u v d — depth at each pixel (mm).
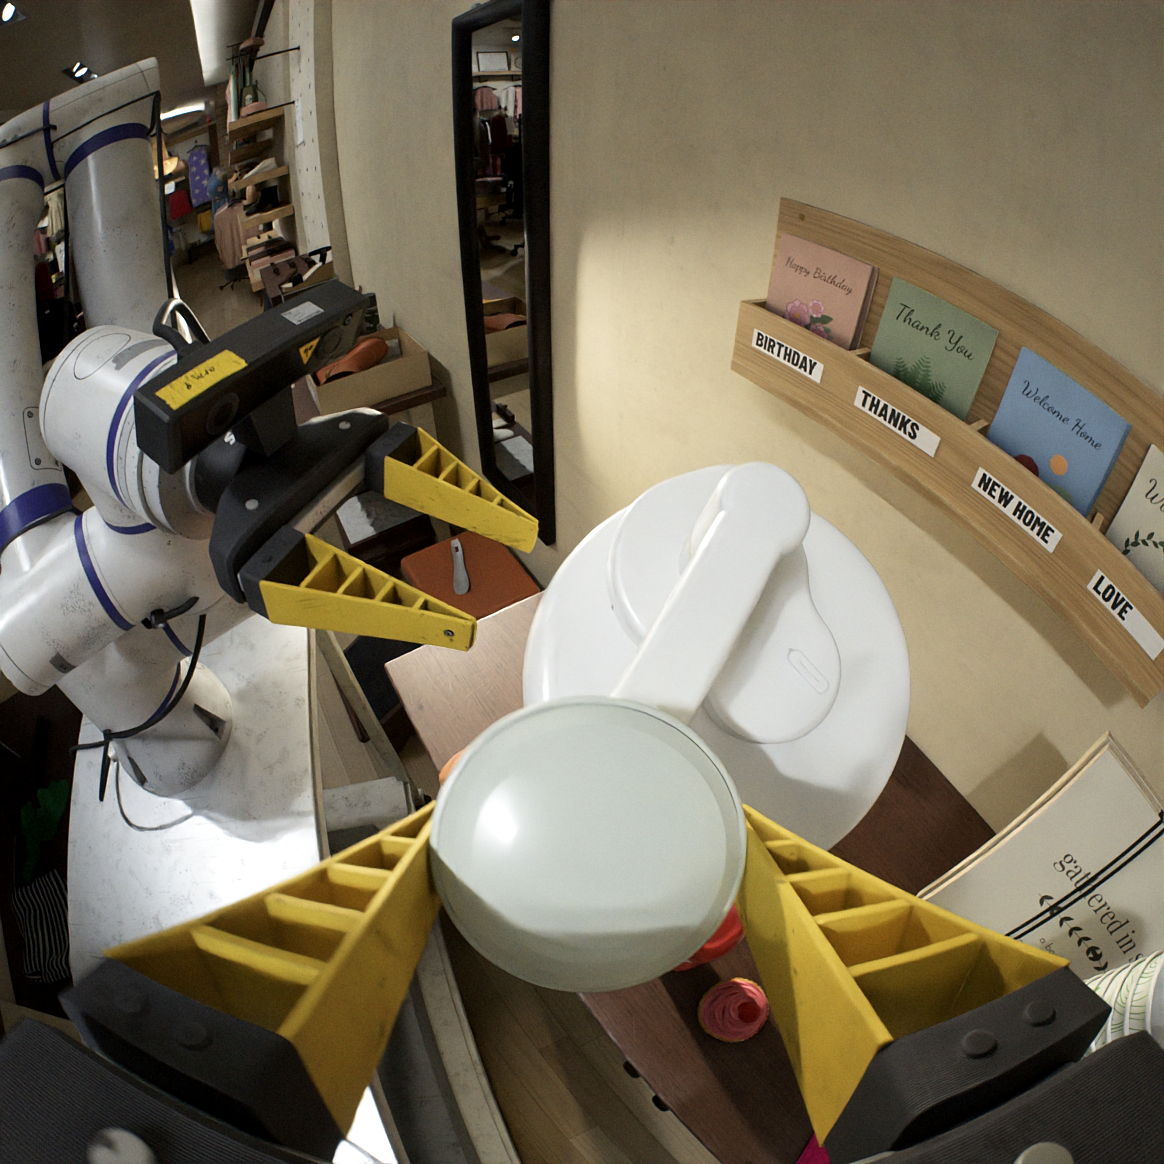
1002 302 311
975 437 359
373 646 1524
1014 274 293
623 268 715
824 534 252
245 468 225
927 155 294
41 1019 380
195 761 554
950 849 497
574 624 236
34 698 1272
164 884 466
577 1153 797
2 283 218
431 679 661
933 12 179
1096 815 250
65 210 301
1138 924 196
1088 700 363
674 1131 836
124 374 207
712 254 571
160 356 217
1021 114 192
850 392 453
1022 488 337
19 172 193
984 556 439
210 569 356
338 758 1523
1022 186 238
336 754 1531
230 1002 55
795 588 223
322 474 239
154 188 350
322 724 1597
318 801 589
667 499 230
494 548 1511
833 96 326
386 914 74
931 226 336
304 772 592
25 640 249
